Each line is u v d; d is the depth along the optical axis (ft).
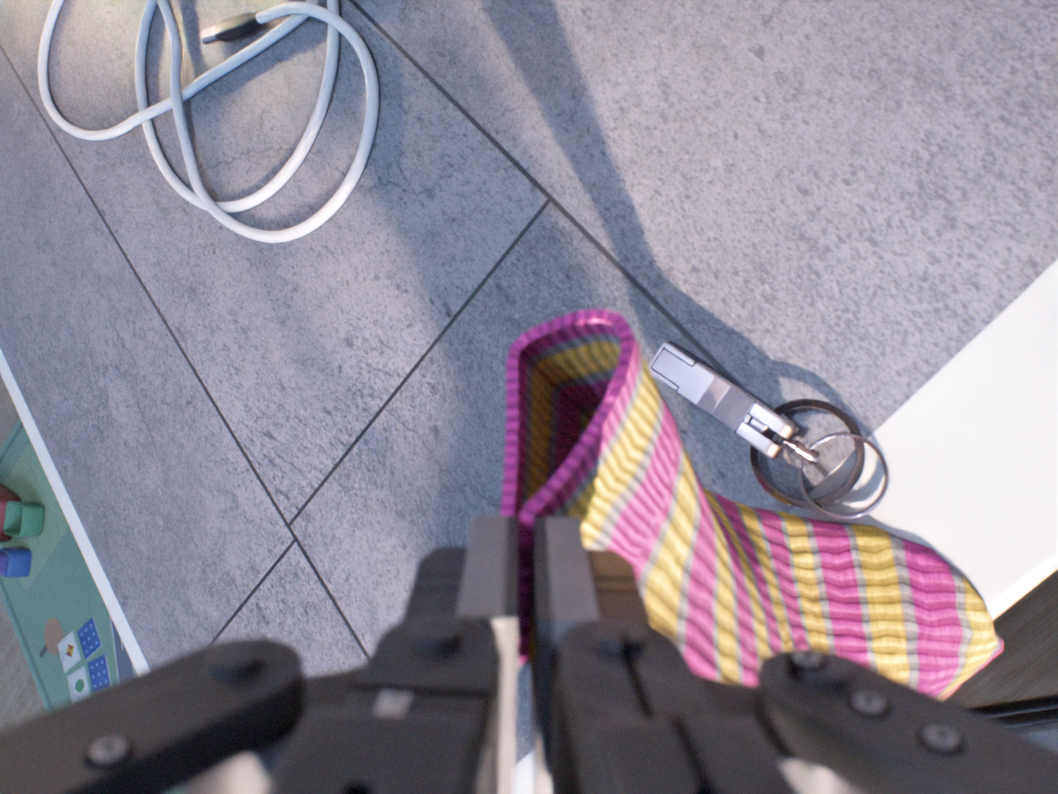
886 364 0.946
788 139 1.025
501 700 0.309
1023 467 0.873
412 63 1.359
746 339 1.033
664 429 0.515
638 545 0.501
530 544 0.399
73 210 1.853
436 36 1.337
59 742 0.220
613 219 1.143
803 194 1.010
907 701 0.247
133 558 1.638
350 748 0.193
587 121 1.177
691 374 0.984
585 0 1.195
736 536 0.759
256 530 1.461
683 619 0.541
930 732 0.229
